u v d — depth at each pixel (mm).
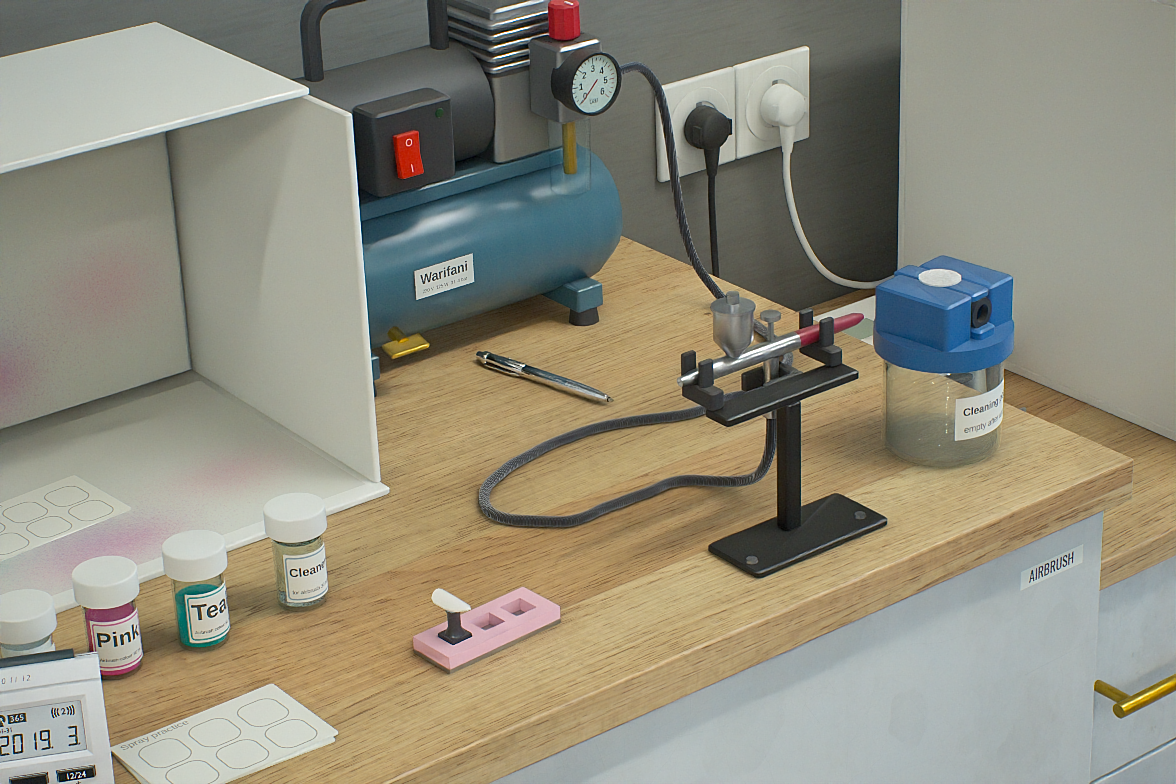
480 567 1605
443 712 1453
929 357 1664
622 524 1650
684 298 1984
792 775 1615
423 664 1501
